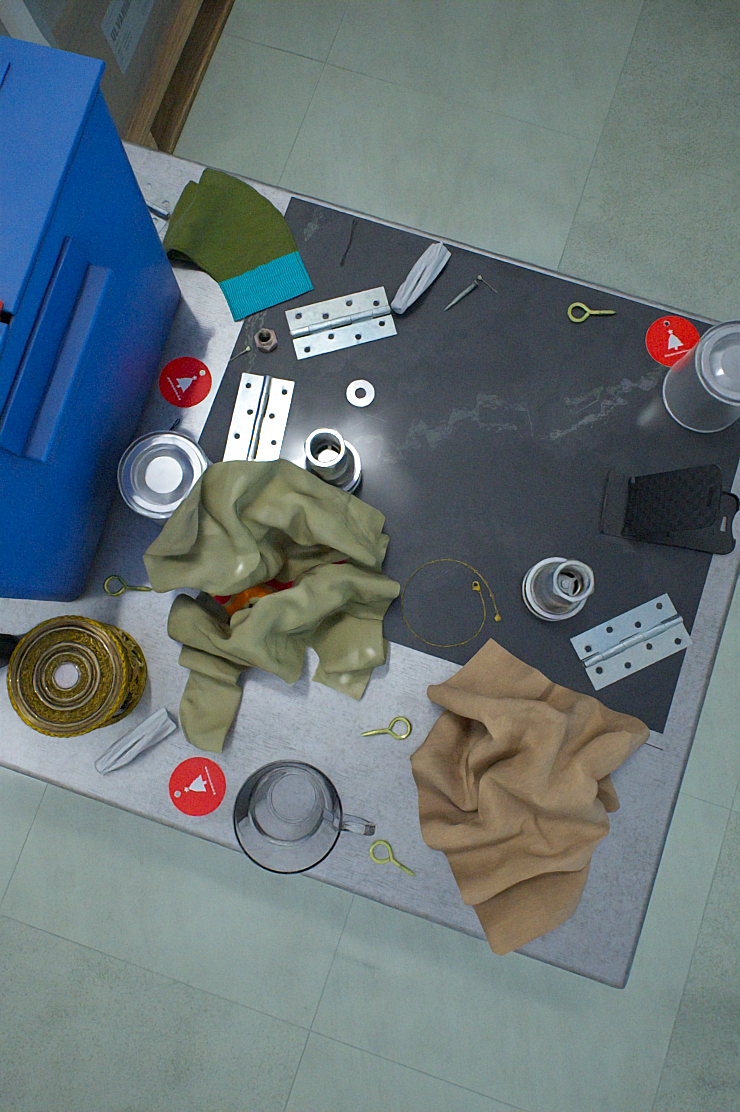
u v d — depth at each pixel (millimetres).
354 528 649
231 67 1649
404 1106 1350
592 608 691
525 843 642
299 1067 1361
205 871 1412
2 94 480
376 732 676
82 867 1416
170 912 1402
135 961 1391
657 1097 1346
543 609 665
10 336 464
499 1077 1354
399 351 729
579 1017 1366
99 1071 1365
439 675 687
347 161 1613
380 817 670
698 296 1558
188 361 732
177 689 688
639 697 679
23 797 1436
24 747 683
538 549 700
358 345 731
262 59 1650
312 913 1398
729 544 696
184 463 644
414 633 689
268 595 625
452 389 723
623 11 1654
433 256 723
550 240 1580
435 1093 1352
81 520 649
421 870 663
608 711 671
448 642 689
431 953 1385
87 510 656
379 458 714
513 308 734
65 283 500
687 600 691
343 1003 1375
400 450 715
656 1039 1359
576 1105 1346
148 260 636
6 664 679
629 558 697
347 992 1378
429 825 640
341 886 663
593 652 684
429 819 647
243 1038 1370
